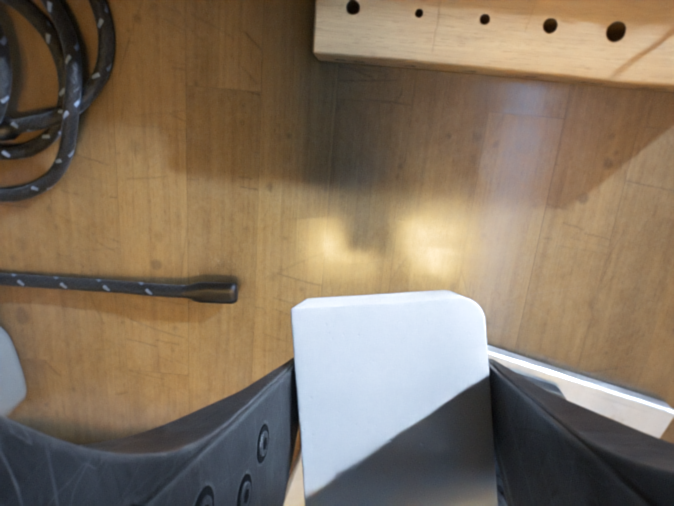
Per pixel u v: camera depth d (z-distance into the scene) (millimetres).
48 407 320
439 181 265
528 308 285
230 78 254
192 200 274
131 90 258
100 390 314
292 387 127
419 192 267
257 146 264
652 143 254
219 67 253
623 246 271
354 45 213
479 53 212
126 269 288
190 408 315
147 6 245
